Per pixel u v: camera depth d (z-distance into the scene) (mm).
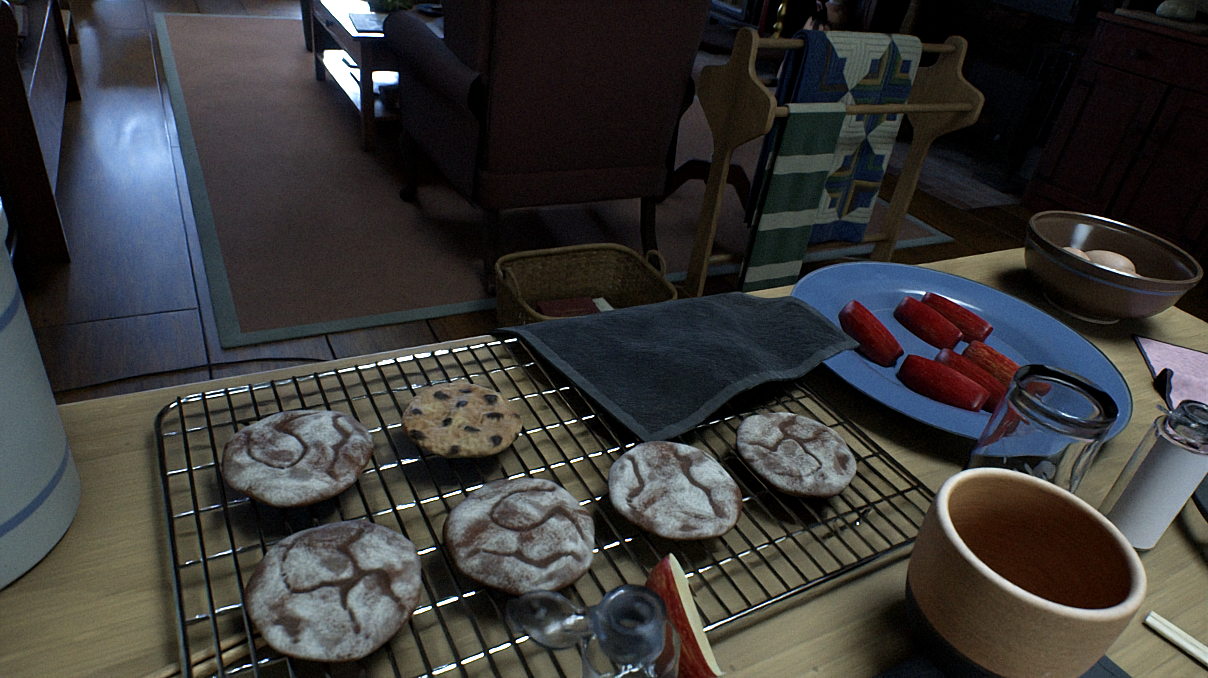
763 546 412
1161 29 3049
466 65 2077
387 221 2624
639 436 468
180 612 332
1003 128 3902
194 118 3180
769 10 5164
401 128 3417
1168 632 414
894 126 2256
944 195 3682
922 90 2394
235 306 2071
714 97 2050
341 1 3306
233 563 376
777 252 2172
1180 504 449
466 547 368
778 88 2097
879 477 498
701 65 5321
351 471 402
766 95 1873
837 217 2375
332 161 2997
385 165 3036
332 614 328
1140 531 461
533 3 1877
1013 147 4190
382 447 458
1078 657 320
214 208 2531
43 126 2271
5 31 1826
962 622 334
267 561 347
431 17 3283
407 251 2464
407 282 2301
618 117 2216
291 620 324
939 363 567
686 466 440
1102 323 733
